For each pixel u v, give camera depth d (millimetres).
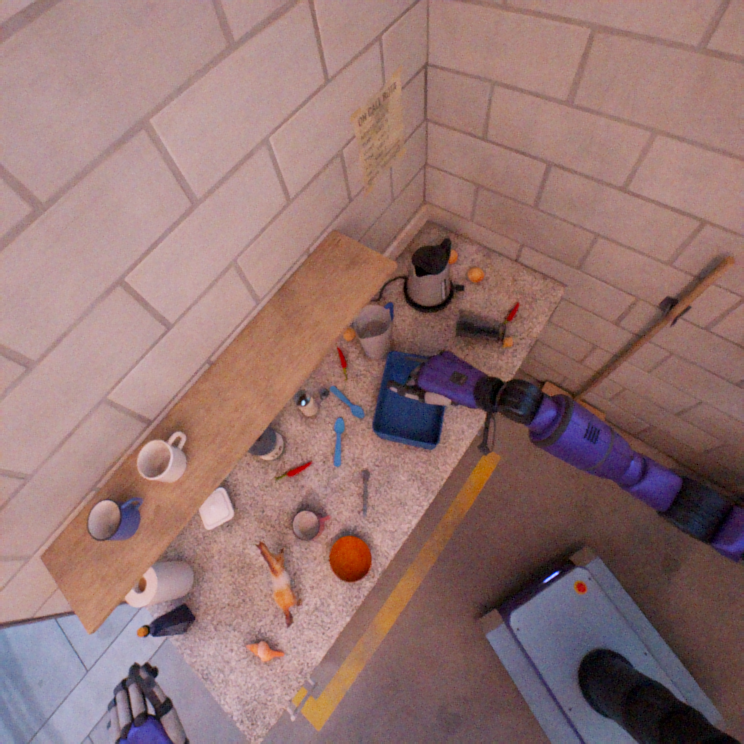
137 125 653
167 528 933
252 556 1292
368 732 1646
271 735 1701
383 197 1423
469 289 1594
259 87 798
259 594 1235
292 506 1344
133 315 835
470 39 1068
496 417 2175
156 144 695
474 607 1793
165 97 665
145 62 612
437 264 1423
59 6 496
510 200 1407
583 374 1892
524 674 1520
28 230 600
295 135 941
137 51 595
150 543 924
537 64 1003
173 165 741
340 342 1596
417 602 1847
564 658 1443
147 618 2025
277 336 1121
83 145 603
